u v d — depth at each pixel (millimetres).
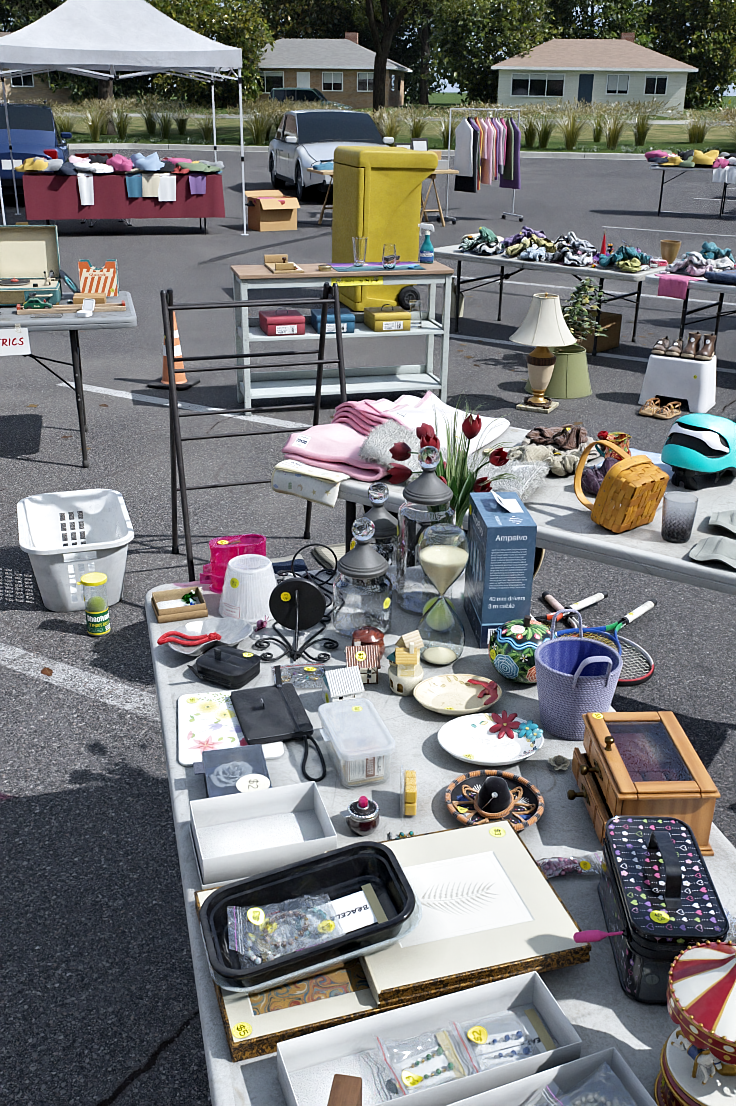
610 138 32754
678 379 6267
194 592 2142
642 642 3599
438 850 1384
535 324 6030
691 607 3853
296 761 1651
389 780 1608
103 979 2197
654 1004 1216
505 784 1518
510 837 1411
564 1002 1217
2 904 2396
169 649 1979
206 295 9728
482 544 1946
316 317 6013
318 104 34272
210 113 34516
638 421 6086
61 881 2469
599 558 2492
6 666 3390
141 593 3899
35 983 2185
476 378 6972
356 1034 1135
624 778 1434
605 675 1649
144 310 9011
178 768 1629
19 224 5249
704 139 36135
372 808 1484
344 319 6025
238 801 1491
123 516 3885
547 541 2555
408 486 2066
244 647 1990
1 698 3210
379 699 1824
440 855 1375
